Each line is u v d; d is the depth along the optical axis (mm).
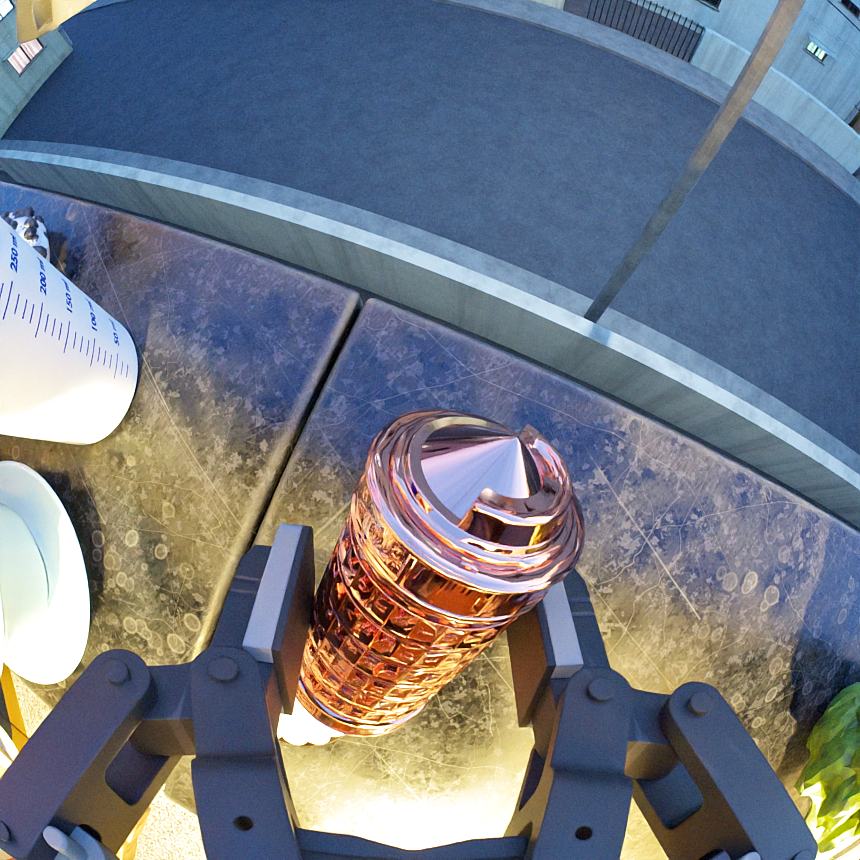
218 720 67
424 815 175
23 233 197
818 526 188
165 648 190
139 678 70
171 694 74
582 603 104
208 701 69
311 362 207
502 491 81
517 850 53
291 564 102
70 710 59
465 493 81
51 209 228
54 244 224
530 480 84
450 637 88
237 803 50
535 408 201
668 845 62
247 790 53
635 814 170
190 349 210
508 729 181
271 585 96
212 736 64
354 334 208
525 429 96
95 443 205
